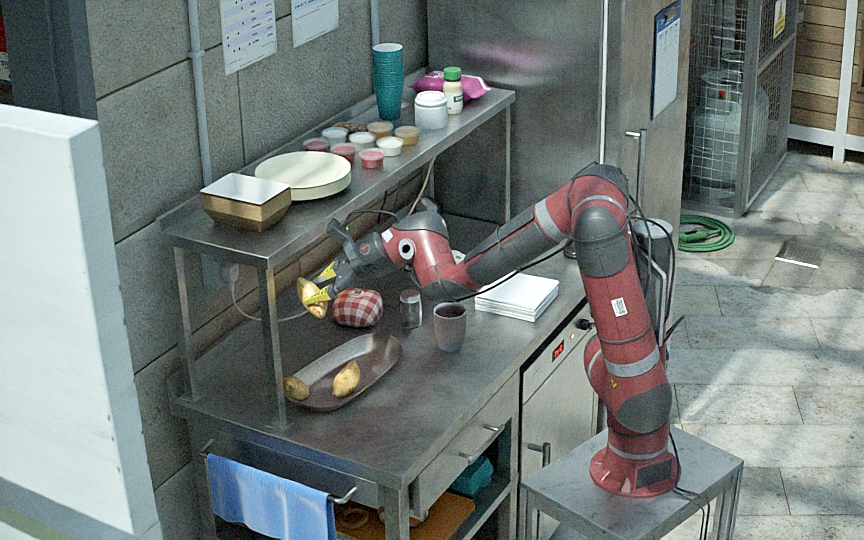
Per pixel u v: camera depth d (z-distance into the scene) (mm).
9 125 1071
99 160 1079
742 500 3933
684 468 2795
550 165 3564
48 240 1104
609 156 3458
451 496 3129
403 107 3366
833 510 3857
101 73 2510
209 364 2980
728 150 5872
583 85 3408
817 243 5628
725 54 6212
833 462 4094
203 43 2788
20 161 1081
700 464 2806
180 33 2708
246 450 2817
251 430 2780
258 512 2776
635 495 2697
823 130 6481
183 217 2755
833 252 5541
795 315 5024
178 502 3056
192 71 2776
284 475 2787
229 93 2916
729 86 5769
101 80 2515
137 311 2778
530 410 3253
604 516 2649
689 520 3855
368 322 3164
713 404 4452
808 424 4314
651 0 3438
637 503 2686
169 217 2711
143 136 2674
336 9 3238
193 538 3143
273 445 2764
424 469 2707
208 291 3005
